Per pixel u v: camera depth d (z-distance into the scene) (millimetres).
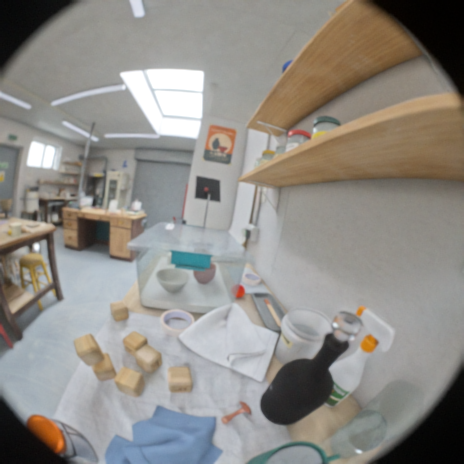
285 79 357
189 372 234
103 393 150
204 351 329
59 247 2168
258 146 1200
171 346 333
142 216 2724
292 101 469
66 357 587
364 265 287
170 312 435
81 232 2328
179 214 5054
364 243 297
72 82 893
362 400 137
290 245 637
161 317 401
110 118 2237
